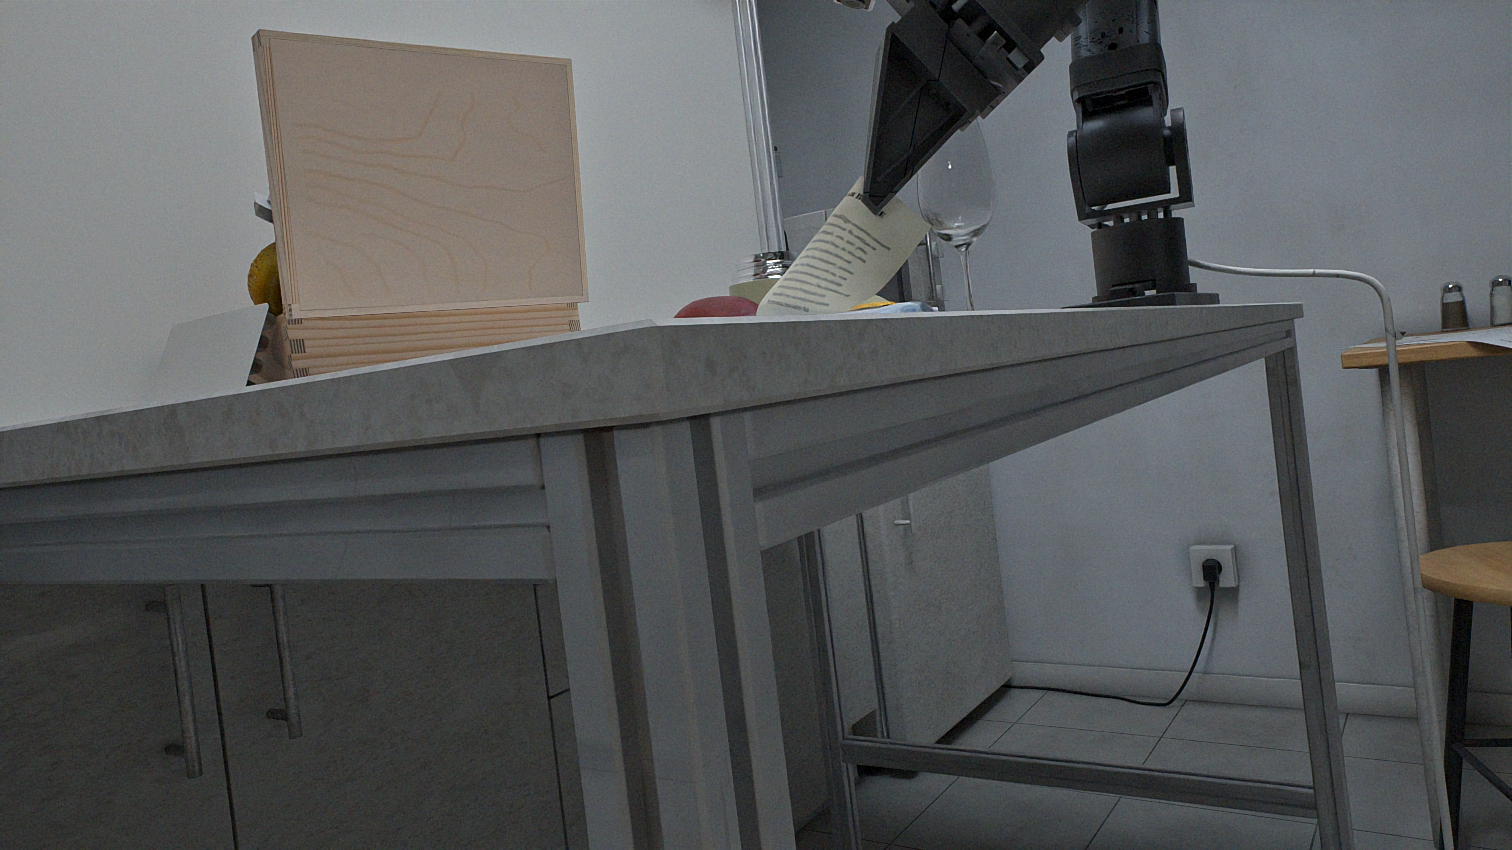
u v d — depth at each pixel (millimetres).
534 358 206
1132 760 1984
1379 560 2051
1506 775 1764
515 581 229
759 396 218
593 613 217
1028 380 401
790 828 232
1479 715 1980
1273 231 2100
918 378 291
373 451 251
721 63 1611
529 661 1284
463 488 234
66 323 800
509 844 1236
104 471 297
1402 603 2037
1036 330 382
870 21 2548
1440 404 1973
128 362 835
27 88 793
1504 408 1921
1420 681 1539
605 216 1344
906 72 580
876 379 266
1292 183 2074
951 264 2487
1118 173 731
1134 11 751
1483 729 1956
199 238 891
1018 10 552
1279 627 2162
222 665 978
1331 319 2058
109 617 903
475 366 215
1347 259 2034
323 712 1056
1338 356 2057
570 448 216
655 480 205
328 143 704
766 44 2719
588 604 217
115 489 314
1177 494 2248
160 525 317
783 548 1770
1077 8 572
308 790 1037
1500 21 1876
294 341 718
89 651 889
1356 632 2085
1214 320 722
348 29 1037
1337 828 1292
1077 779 1458
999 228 2413
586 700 220
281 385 251
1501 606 1952
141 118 861
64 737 869
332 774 1059
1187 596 2256
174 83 886
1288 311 1141
